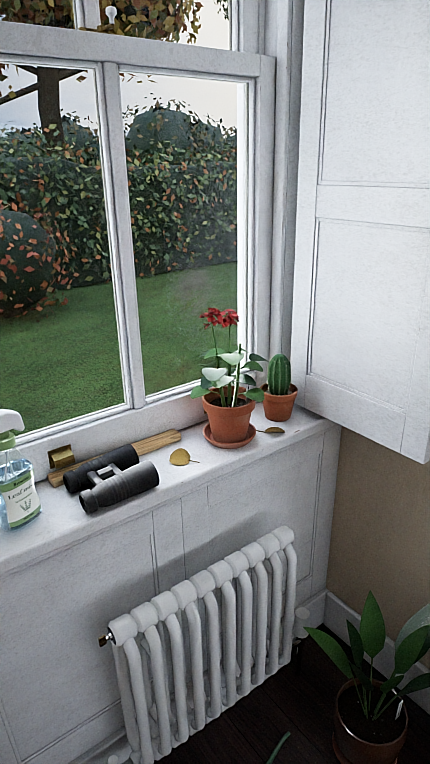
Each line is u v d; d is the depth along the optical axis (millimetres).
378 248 957
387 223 921
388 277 957
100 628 1042
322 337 1135
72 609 979
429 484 1162
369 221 950
